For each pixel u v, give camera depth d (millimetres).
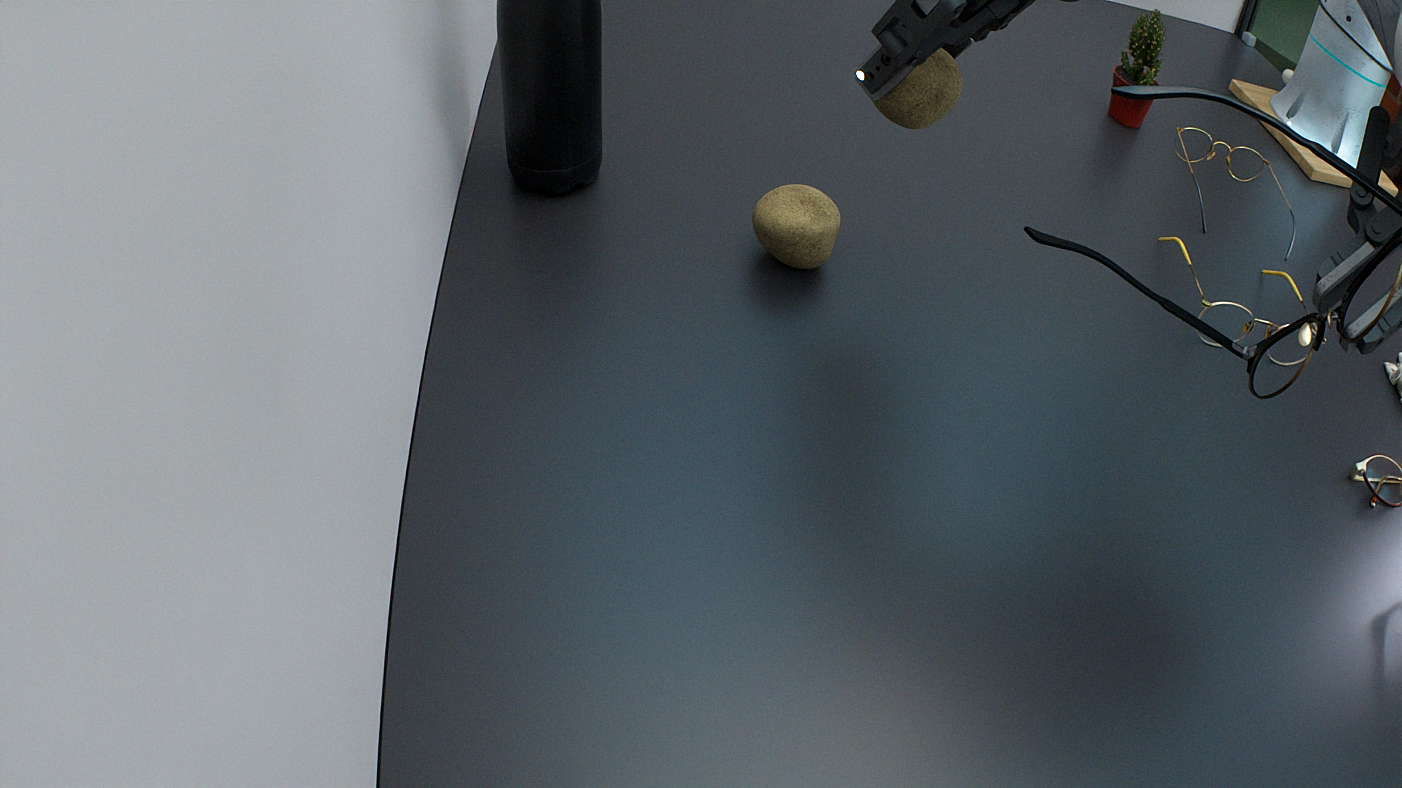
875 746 353
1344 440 488
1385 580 407
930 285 560
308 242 288
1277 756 336
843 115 703
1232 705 359
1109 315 555
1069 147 707
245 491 228
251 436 235
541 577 403
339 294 328
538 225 579
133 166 158
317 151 293
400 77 413
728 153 650
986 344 526
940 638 390
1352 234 686
